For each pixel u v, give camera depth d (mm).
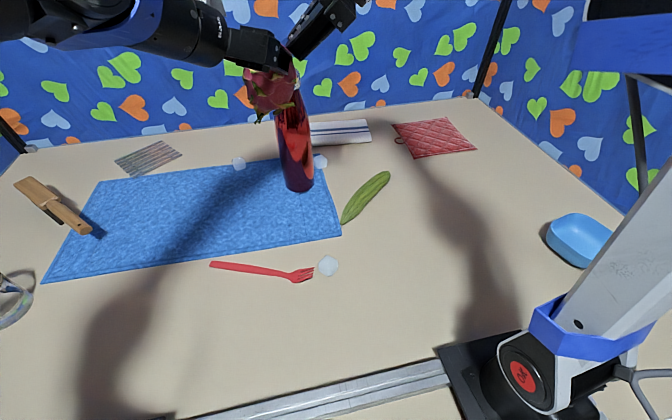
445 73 924
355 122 858
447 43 859
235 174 724
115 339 453
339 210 637
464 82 961
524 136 825
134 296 503
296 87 508
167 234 593
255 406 363
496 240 573
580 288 215
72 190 699
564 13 663
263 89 395
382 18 776
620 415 375
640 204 169
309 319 470
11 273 540
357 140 804
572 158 700
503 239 574
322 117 920
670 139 518
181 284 518
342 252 560
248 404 391
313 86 865
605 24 146
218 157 782
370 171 729
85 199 676
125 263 546
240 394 399
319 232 590
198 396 398
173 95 802
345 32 781
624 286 186
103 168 757
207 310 483
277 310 481
